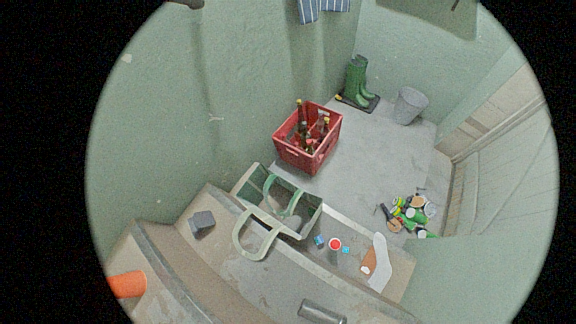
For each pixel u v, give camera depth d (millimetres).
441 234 866
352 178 1019
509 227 450
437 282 455
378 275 617
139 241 307
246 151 740
